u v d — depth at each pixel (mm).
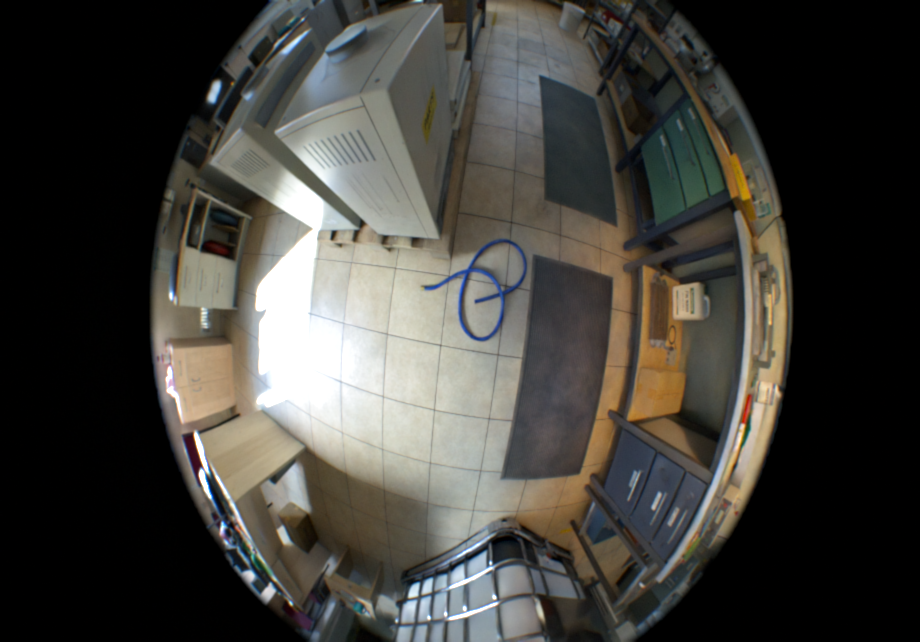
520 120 1040
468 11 543
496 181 1014
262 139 201
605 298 995
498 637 221
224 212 653
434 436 951
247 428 639
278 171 315
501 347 977
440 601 524
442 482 938
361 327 969
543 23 1151
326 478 913
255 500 483
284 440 822
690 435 501
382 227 717
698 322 674
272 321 953
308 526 810
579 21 952
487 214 1004
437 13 210
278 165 293
